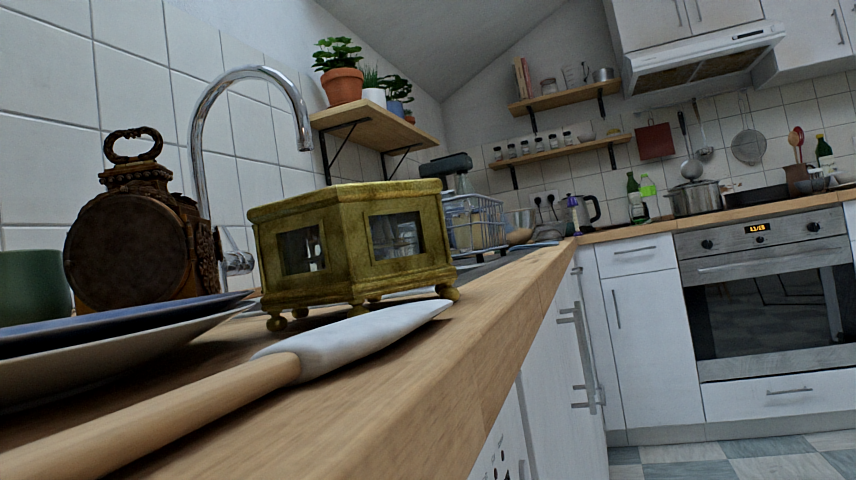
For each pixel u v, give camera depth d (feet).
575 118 8.189
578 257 6.280
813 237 5.393
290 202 0.882
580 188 8.132
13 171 1.867
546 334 1.794
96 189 2.213
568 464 1.751
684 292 5.851
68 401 0.533
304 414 0.354
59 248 1.995
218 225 2.949
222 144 3.116
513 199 8.501
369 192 0.864
